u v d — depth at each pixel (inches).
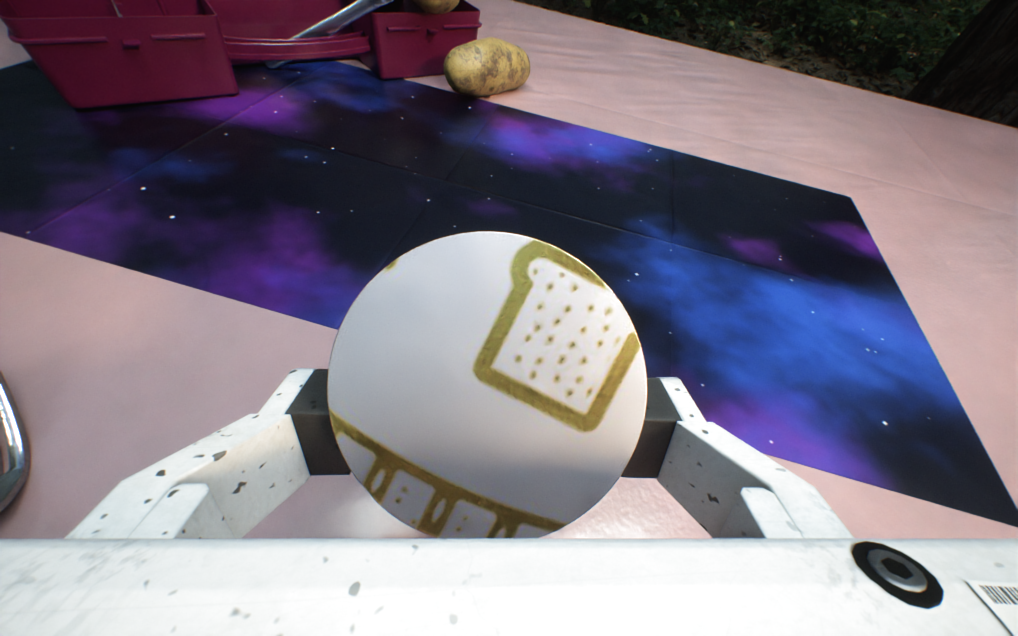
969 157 19.22
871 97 23.05
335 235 9.48
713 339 9.17
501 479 3.01
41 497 5.47
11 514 5.31
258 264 8.58
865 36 154.70
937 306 11.28
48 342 6.84
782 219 12.98
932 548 2.02
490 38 14.26
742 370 8.72
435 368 2.93
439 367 2.93
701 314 9.63
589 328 2.93
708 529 3.18
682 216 12.22
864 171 16.37
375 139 12.38
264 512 3.06
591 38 22.21
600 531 6.25
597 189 12.46
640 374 2.96
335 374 2.92
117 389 6.52
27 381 6.39
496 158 12.73
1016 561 1.97
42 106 10.93
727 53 145.82
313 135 12.01
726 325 9.52
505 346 2.93
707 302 9.94
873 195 15.10
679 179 13.63
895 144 18.85
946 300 11.53
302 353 7.42
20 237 8.12
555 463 3.01
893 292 11.36
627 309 9.37
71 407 6.25
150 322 7.36
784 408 8.25
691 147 15.38
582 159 13.51
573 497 3.03
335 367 2.92
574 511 3.04
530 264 2.88
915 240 13.44
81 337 6.99
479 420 2.97
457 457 2.99
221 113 12.02
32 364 6.57
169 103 11.94
